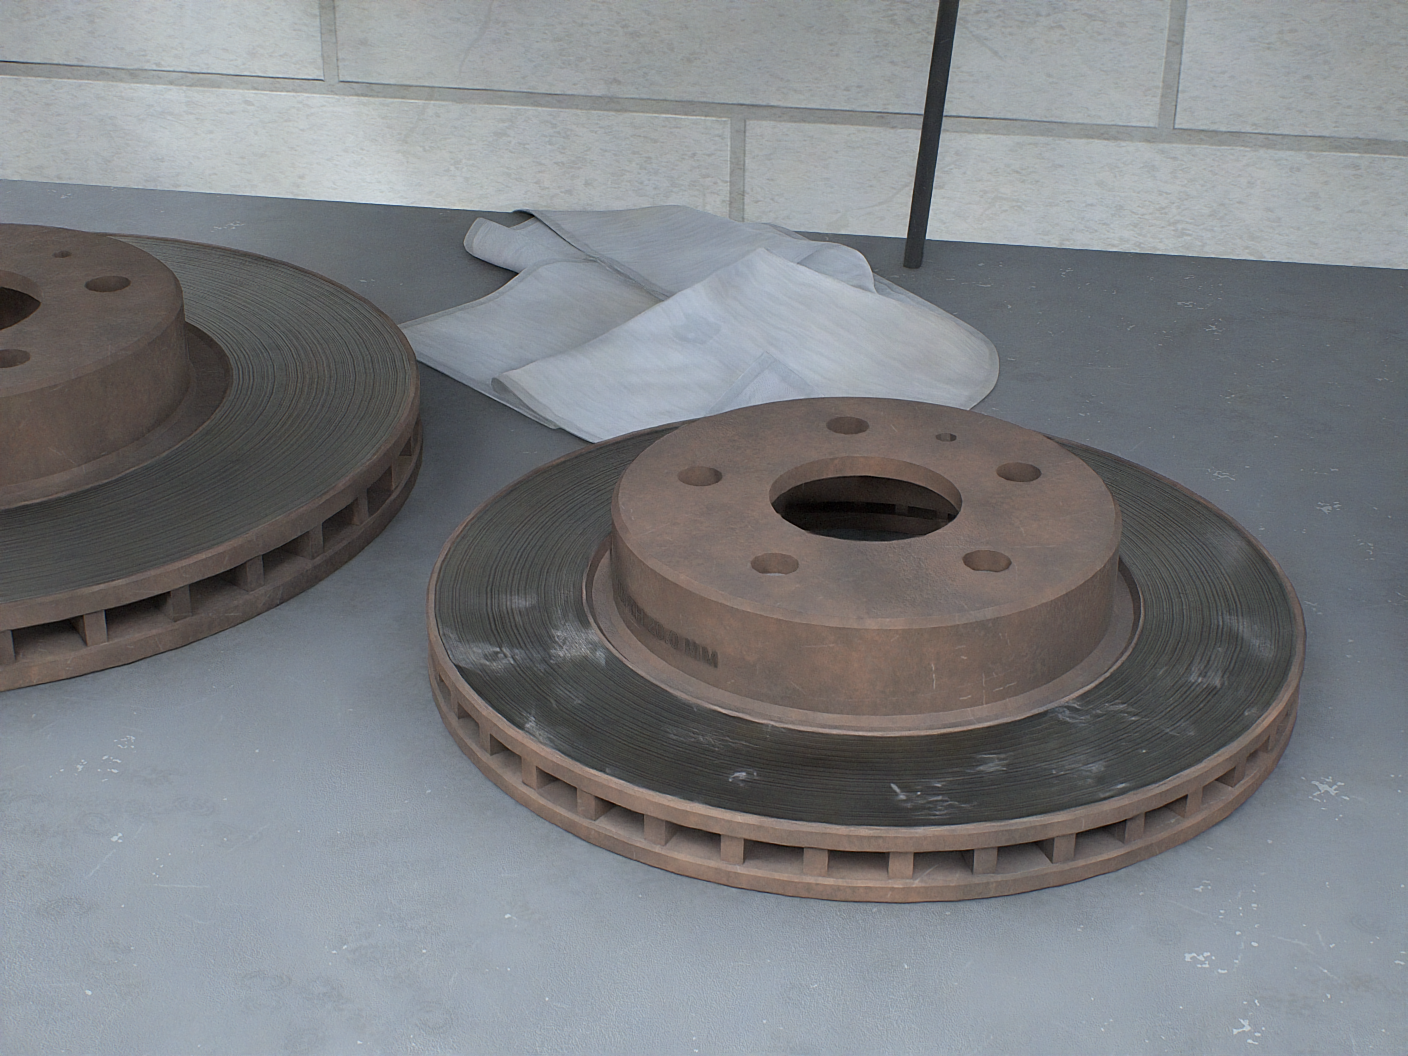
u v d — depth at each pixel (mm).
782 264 882
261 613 732
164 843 623
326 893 604
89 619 693
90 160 1216
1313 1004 567
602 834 619
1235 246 1137
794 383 815
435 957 581
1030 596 640
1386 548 776
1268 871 615
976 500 691
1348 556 771
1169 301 968
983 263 1005
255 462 765
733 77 1140
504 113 1168
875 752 625
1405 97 1092
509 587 704
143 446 778
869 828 593
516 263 981
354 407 803
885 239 1030
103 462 765
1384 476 824
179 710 682
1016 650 642
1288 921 596
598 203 1181
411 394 811
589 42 1144
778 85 1138
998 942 588
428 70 1164
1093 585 658
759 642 638
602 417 858
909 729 638
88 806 638
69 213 1051
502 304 956
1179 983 574
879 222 1161
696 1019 560
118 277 820
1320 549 775
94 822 631
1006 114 1127
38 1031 555
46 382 742
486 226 1002
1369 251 1128
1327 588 752
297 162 1198
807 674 637
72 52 1191
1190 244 1141
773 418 741
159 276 820
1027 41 1109
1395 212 1117
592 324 933
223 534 720
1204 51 1098
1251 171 1120
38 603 682
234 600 722
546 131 1168
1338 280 990
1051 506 688
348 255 1008
